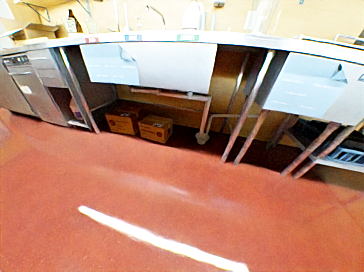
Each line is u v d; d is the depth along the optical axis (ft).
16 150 3.075
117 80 2.412
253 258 1.612
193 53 1.780
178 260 1.571
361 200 2.405
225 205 2.297
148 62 2.034
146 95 4.567
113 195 2.308
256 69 2.544
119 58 2.112
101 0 2.148
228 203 2.334
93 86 3.681
